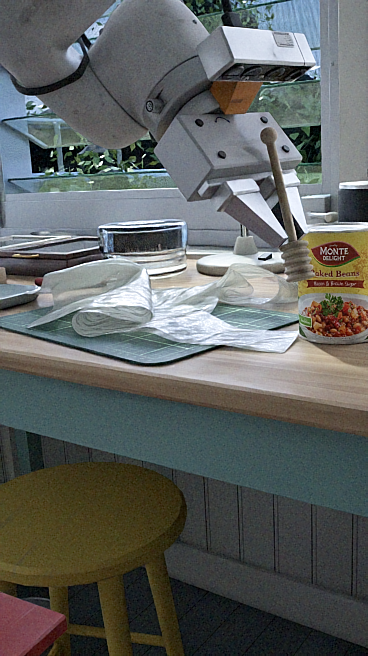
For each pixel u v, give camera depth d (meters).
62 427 0.716
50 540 0.863
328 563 1.306
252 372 0.547
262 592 1.396
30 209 1.571
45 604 1.381
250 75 0.447
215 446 0.604
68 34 0.460
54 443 1.693
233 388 0.516
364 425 0.458
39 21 0.442
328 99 1.117
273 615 1.389
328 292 0.606
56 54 0.468
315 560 1.322
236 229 1.270
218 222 1.289
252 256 1.040
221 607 1.424
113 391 0.661
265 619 1.378
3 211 1.626
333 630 1.315
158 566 1.017
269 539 1.375
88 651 1.313
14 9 0.435
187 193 0.465
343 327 0.609
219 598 1.454
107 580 0.853
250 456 0.584
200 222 1.312
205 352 0.613
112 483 1.012
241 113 0.487
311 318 0.623
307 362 0.565
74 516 0.921
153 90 0.481
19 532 0.887
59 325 0.739
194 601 1.449
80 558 0.820
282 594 1.367
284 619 1.374
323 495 0.551
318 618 1.329
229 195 0.453
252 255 1.045
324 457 0.542
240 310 0.762
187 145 0.454
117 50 0.492
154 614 1.414
